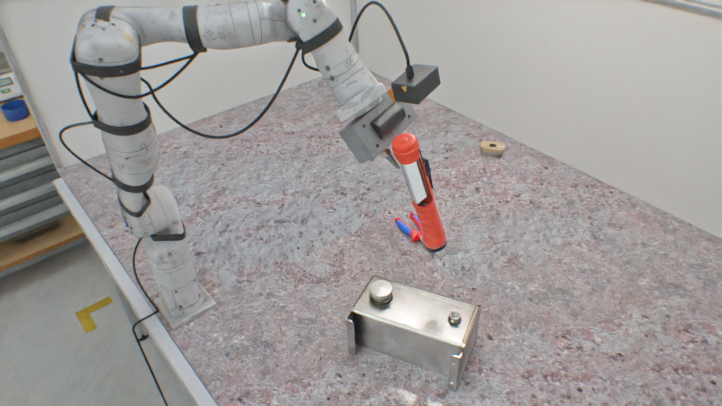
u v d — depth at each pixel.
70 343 2.390
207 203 1.706
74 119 1.837
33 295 2.624
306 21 0.863
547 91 1.761
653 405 1.123
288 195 1.728
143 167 1.017
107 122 0.920
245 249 1.533
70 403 2.157
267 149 1.948
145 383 2.220
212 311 1.356
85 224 1.645
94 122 0.928
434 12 2.003
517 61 1.804
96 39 0.801
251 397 1.163
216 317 1.340
